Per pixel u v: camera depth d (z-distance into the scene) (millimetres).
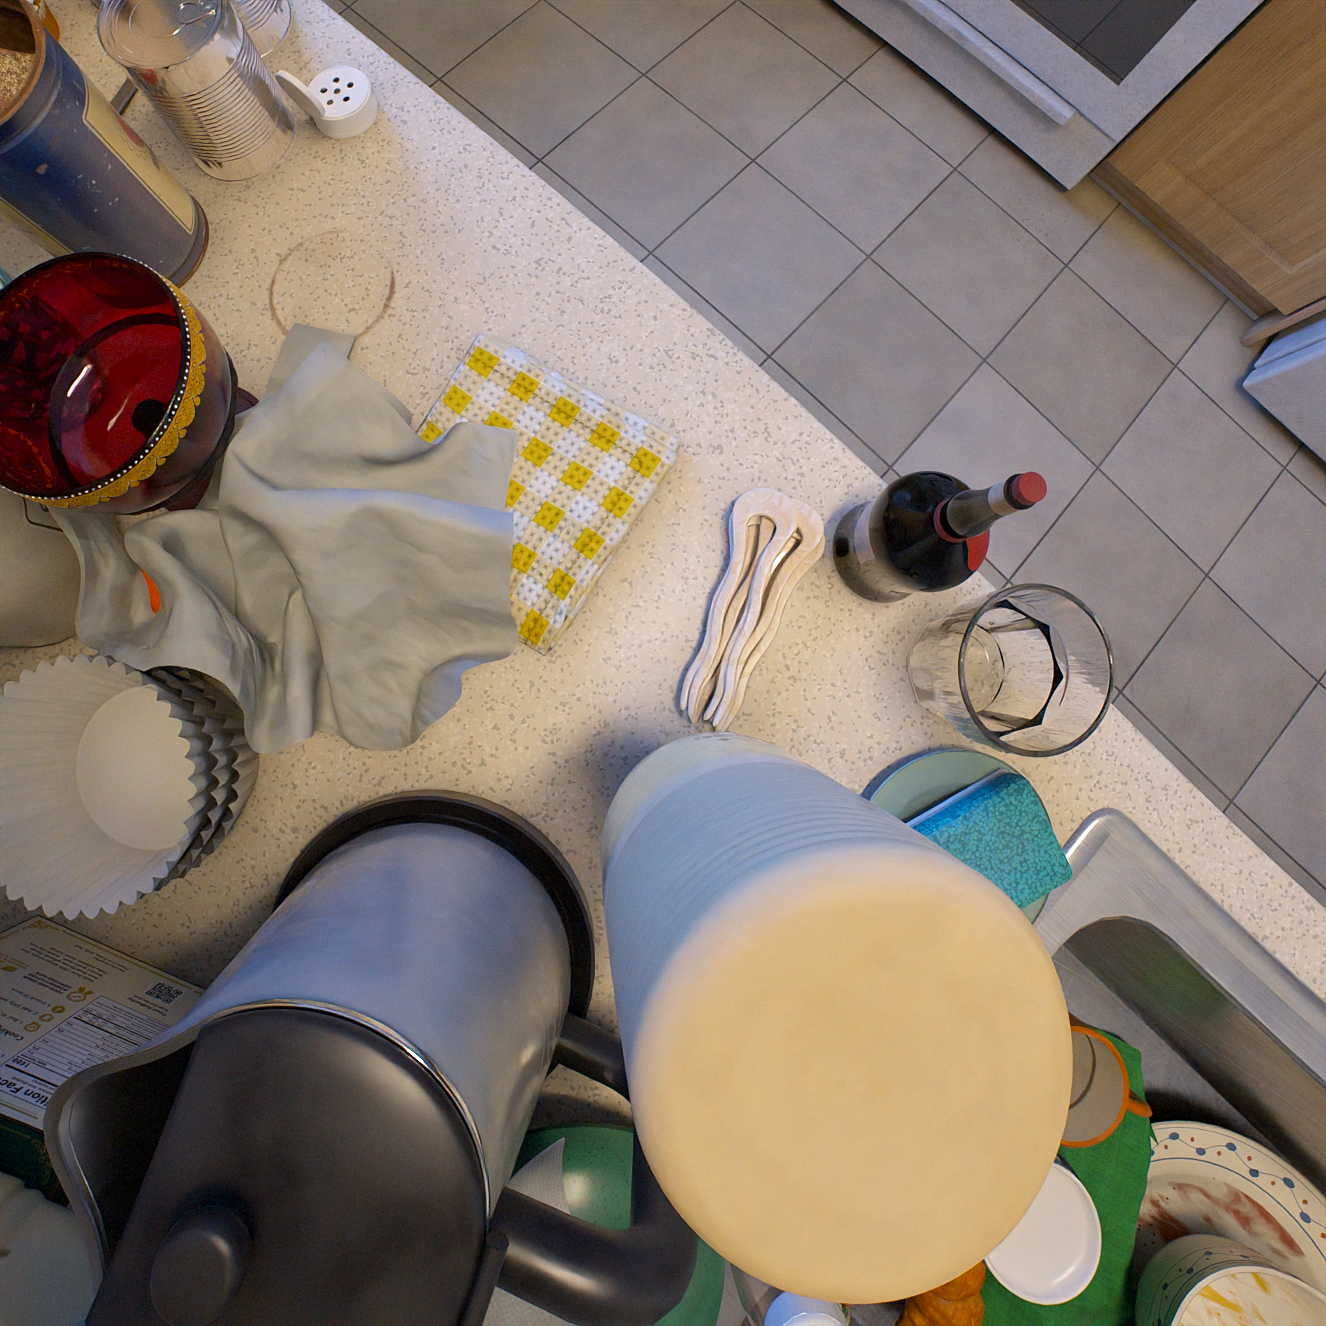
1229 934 409
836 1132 135
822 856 146
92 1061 320
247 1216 190
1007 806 383
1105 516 1388
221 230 482
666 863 183
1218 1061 521
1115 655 1345
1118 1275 527
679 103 1525
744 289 1456
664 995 139
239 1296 188
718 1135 133
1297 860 1283
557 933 363
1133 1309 527
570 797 426
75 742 382
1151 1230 546
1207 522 1388
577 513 445
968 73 1417
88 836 368
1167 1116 566
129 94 494
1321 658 1345
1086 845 418
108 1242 204
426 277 476
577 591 436
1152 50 1124
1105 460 1407
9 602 360
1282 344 1361
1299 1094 440
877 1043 137
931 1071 137
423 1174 196
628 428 452
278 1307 188
